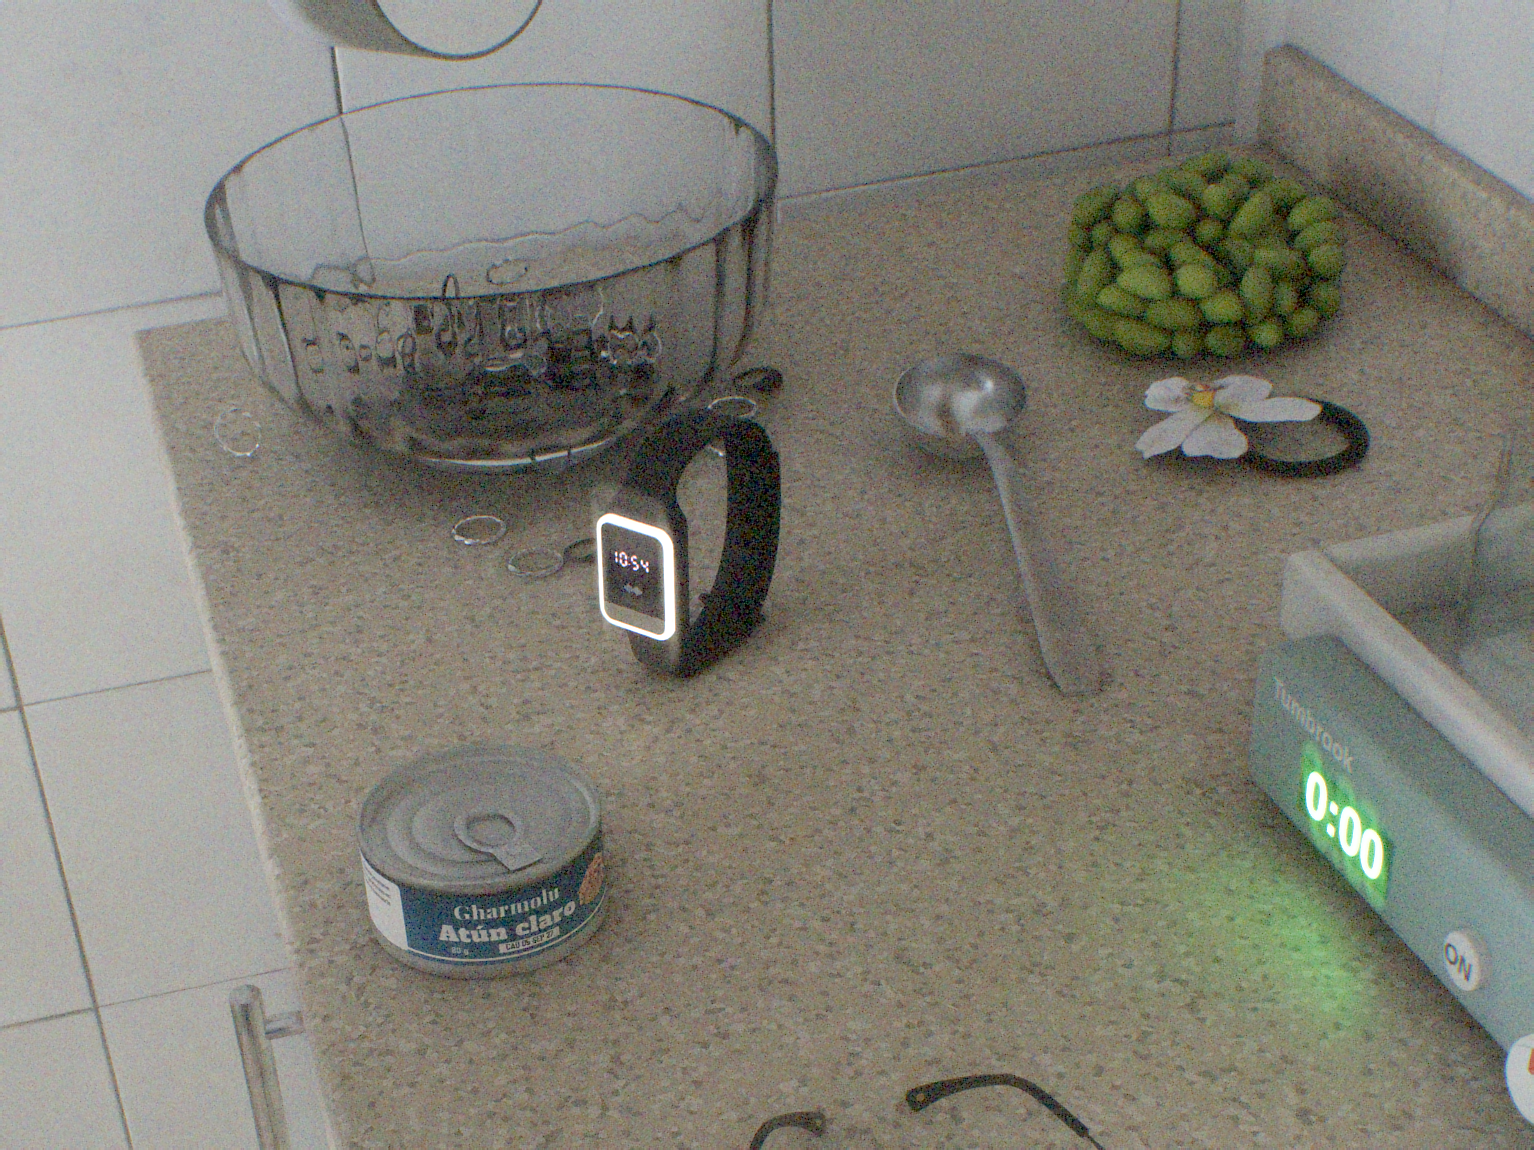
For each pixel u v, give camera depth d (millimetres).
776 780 816
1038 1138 672
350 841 807
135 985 1390
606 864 786
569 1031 723
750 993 730
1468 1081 677
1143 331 1024
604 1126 690
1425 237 1084
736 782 816
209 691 1291
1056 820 786
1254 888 751
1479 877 664
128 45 1092
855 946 744
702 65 1156
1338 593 755
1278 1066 687
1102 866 765
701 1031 718
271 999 1417
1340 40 1148
